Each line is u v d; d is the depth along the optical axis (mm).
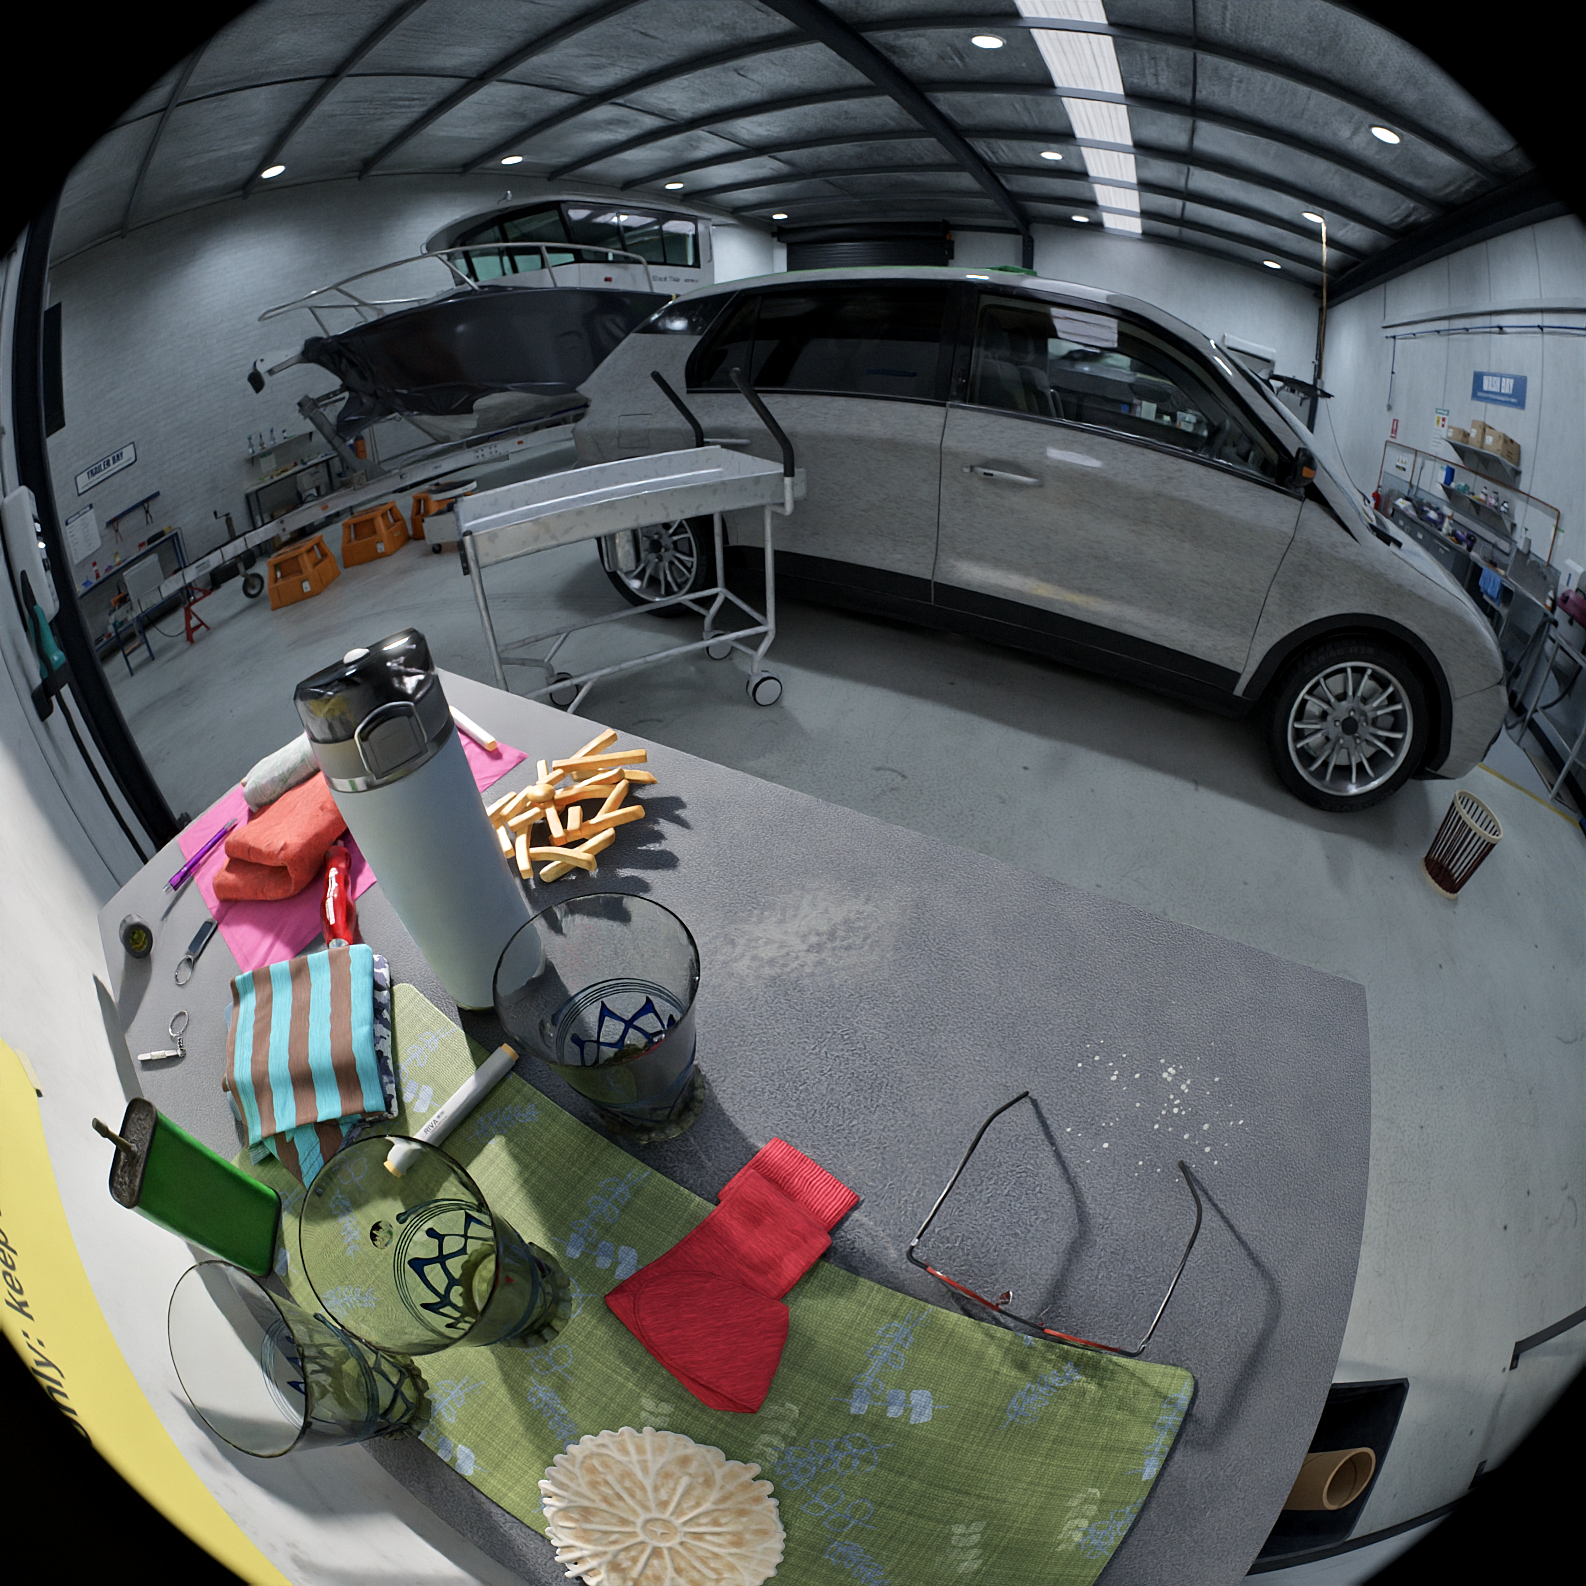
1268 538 1345
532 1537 117
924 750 1917
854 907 466
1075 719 2066
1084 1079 349
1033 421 1544
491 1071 336
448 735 285
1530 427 1727
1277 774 1719
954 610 2052
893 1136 329
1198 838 1603
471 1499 127
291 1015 320
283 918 430
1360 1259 629
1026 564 1817
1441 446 3477
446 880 303
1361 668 1405
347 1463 130
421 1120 314
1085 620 1810
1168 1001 388
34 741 446
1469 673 1130
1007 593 1886
